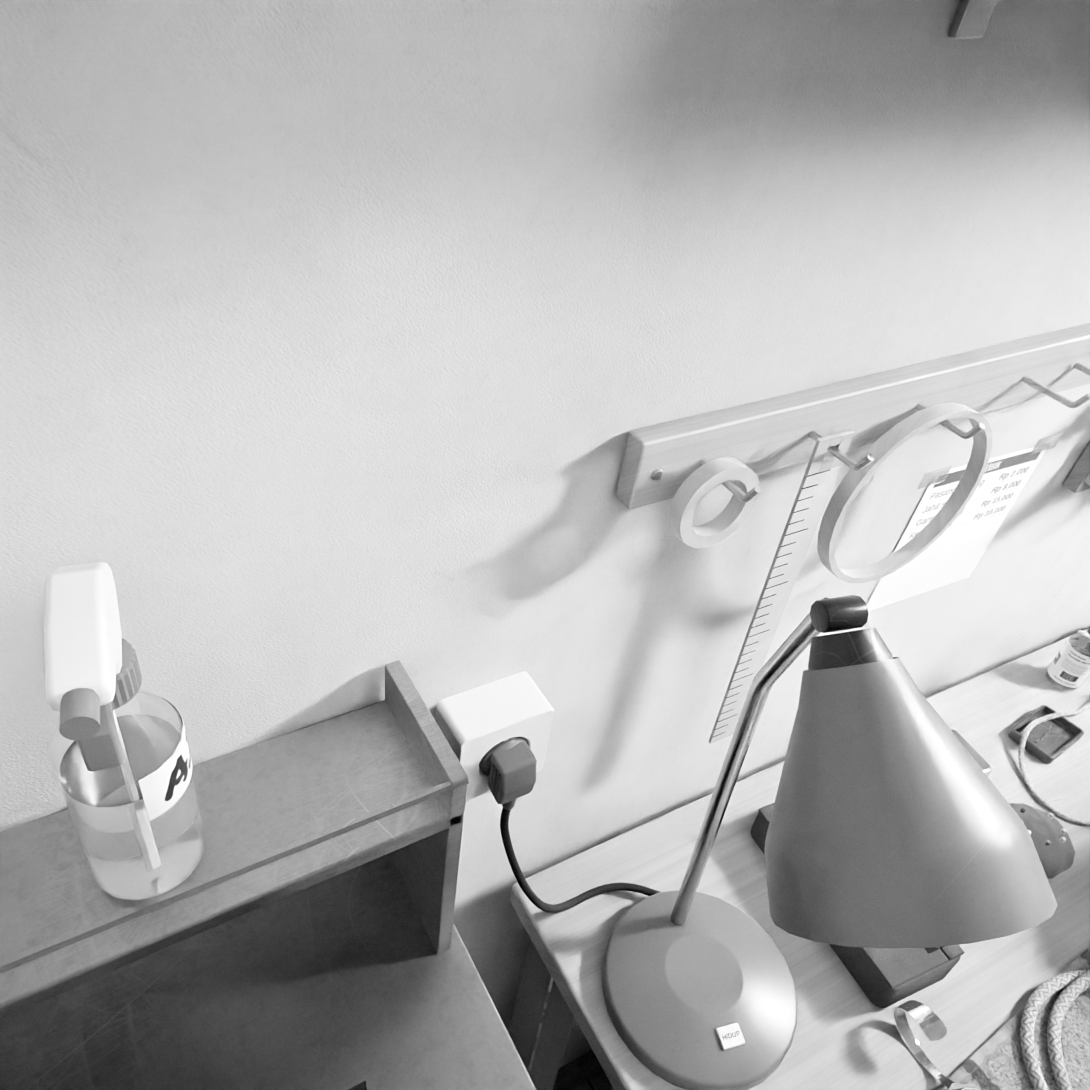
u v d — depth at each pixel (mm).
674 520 558
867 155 501
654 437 537
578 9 373
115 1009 580
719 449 568
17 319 342
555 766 754
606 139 416
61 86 305
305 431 432
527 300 448
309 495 456
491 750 617
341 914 639
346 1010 592
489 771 624
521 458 513
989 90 517
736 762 614
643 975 708
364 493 473
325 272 388
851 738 450
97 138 319
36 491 386
